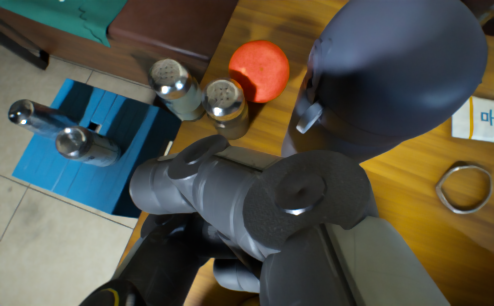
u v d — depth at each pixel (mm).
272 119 306
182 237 98
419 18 87
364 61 85
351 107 95
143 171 83
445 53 83
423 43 84
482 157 288
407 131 95
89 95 594
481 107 292
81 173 546
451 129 297
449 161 288
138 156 557
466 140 294
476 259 261
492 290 253
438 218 272
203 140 80
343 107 98
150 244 92
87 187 537
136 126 571
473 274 258
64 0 695
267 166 53
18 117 465
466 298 252
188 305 257
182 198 74
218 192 55
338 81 93
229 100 222
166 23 669
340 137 123
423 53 83
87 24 671
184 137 303
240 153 64
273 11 346
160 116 593
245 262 80
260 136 301
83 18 672
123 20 675
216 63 328
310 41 333
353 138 114
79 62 1136
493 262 260
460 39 85
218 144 73
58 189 538
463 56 83
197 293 260
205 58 644
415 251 265
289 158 51
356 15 90
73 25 681
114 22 674
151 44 666
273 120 306
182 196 74
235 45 334
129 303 74
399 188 282
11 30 1027
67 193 536
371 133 101
